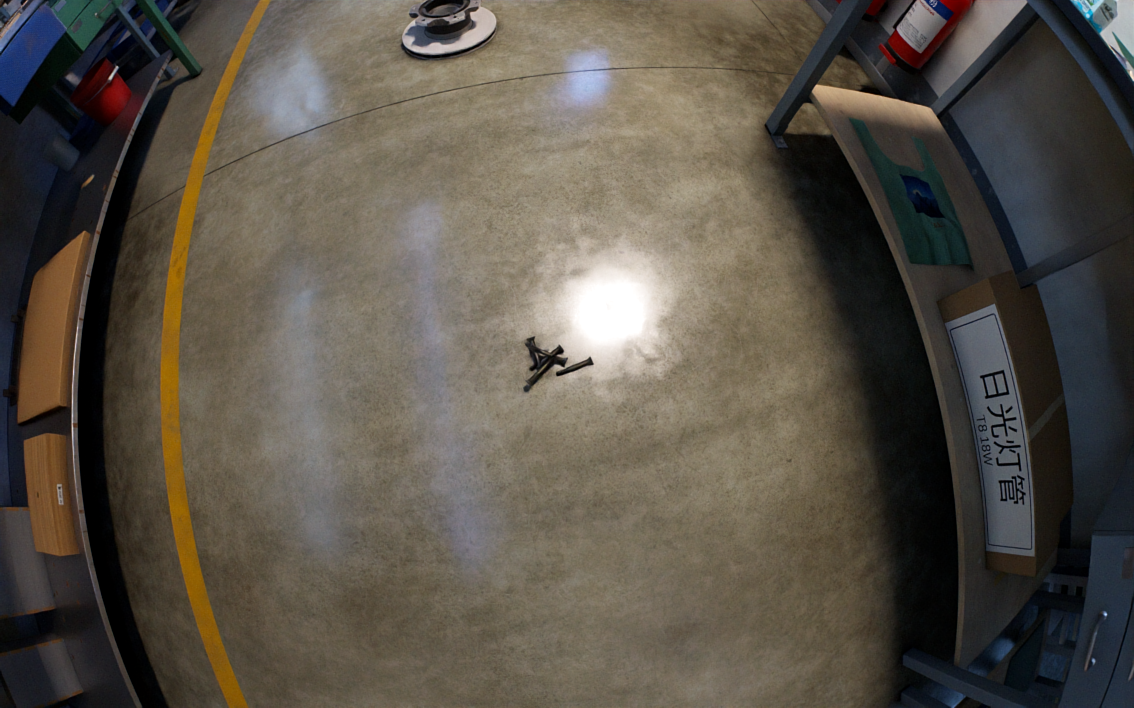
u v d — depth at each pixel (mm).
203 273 776
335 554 665
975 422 576
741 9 1080
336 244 802
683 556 696
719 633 662
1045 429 441
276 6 1045
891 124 759
